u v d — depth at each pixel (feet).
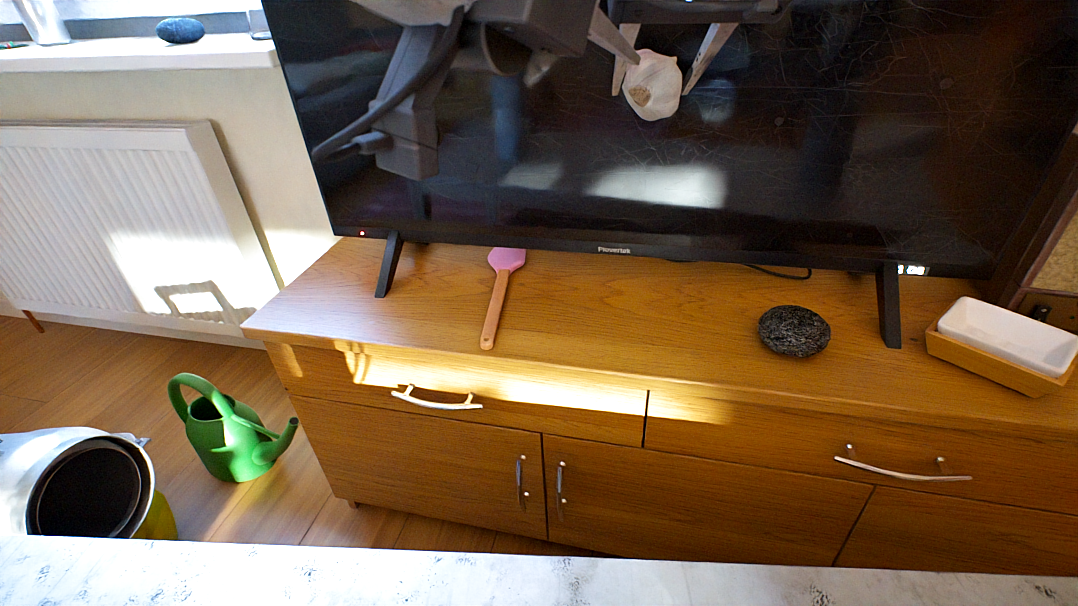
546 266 2.750
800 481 2.188
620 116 2.066
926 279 2.440
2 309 5.774
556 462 2.522
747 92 1.906
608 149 2.155
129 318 4.735
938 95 1.768
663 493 2.458
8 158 3.935
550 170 2.271
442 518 3.108
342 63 2.222
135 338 5.307
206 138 3.531
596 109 2.073
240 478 3.682
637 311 2.359
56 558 1.610
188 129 3.391
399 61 0.843
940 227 2.012
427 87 0.828
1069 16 1.573
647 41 1.890
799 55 1.800
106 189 3.854
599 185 2.256
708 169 2.102
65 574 1.564
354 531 3.340
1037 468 1.857
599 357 2.107
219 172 3.660
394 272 2.662
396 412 2.607
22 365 5.034
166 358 4.994
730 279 2.539
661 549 2.731
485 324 2.288
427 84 0.827
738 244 2.256
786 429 2.040
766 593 1.402
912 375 1.919
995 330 1.973
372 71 2.210
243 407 3.656
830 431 1.992
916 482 2.034
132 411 4.401
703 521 2.506
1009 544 2.103
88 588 1.524
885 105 1.823
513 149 2.257
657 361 2.066
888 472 1.892
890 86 1.787
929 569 2.308
